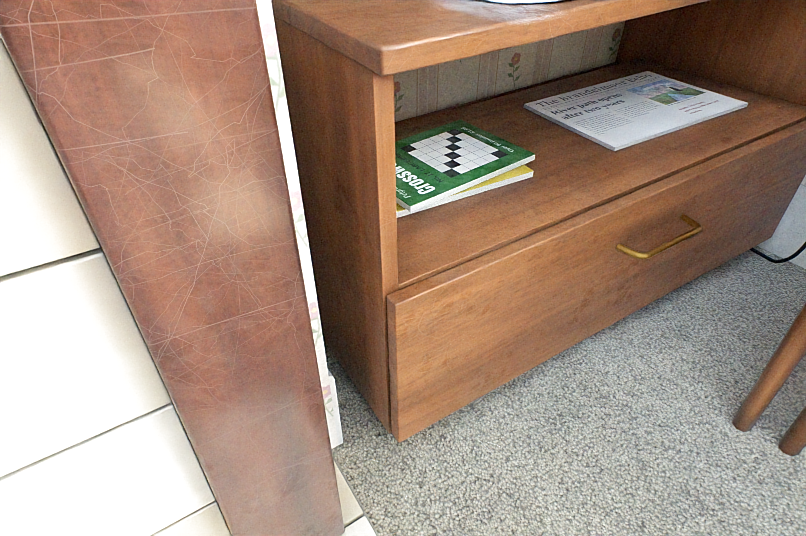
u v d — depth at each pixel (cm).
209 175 26.9
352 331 63.8
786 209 92.0
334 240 57.9
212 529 46.8
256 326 33.9
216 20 23.3
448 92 92.7
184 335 31.3
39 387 30.7
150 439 37.3
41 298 28.0
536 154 72.8
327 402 63.6
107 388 33.2
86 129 22.9
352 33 37.6
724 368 79.2
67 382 31.5
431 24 39.0
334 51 41.7
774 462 67.3
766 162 77.1
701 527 61.0
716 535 60.3
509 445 69.4
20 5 19.7
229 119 25.9
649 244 71.4
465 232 58.1
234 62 24.6
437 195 61.2
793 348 60.7
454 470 66.7
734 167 72.5
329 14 41.9
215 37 23.7
